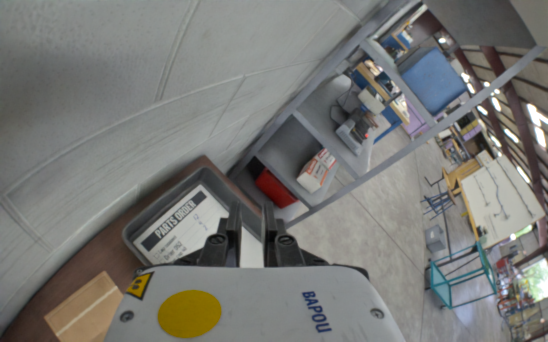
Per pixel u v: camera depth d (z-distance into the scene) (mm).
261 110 742
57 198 167
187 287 68
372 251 2099
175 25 158
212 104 380
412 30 4369
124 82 161
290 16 311
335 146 1026
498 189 2716
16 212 110
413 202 3558
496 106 13923
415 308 2076
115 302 286
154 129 275
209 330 52
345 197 2276
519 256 13433
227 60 291
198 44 209
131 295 59
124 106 185
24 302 155
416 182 4270
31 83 72
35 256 163
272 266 121
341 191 1104
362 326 59
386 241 2359
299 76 762
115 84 152
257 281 77
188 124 362
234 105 482
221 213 523
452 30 1262
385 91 2053
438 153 9390
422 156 6097
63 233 213
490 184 2946
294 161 1350
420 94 802
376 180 2979
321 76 855
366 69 2083
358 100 1711
